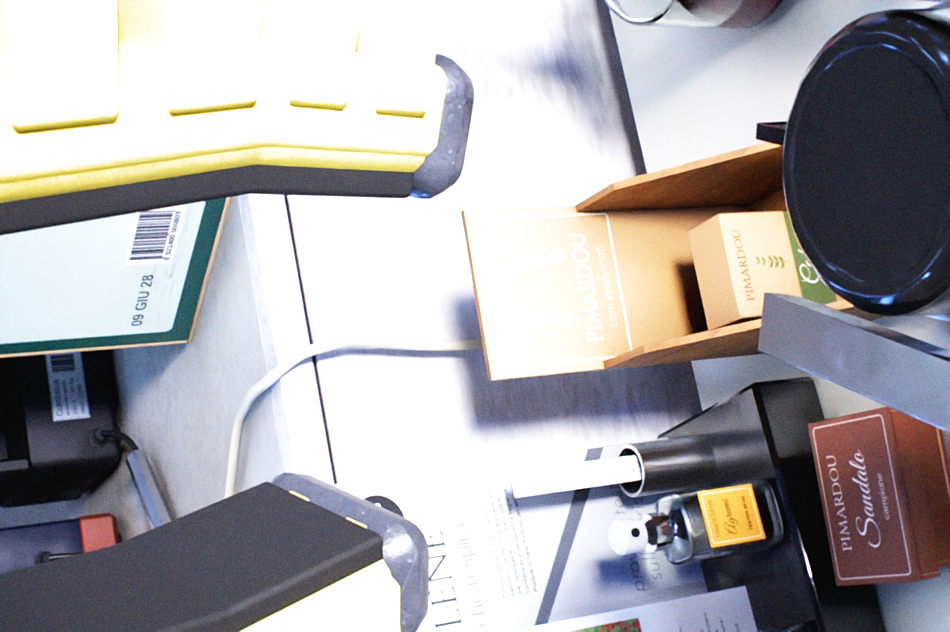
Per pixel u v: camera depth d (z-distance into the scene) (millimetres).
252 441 945
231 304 963
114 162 120
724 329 784
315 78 133
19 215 116
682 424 914
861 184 344
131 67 119
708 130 944
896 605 826
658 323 858
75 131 116
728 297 795
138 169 123
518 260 825
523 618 850
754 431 852
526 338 817
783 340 371
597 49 1071
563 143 1034
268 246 915
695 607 850
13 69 111
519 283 822
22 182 115
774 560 844
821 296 815
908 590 817
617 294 850
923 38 325
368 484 841
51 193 118
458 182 988
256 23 127
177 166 126
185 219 947
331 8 132
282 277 913
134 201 124
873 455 776
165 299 998
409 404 926
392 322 937
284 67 131
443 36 1016
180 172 127
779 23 879
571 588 868
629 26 1013
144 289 983
